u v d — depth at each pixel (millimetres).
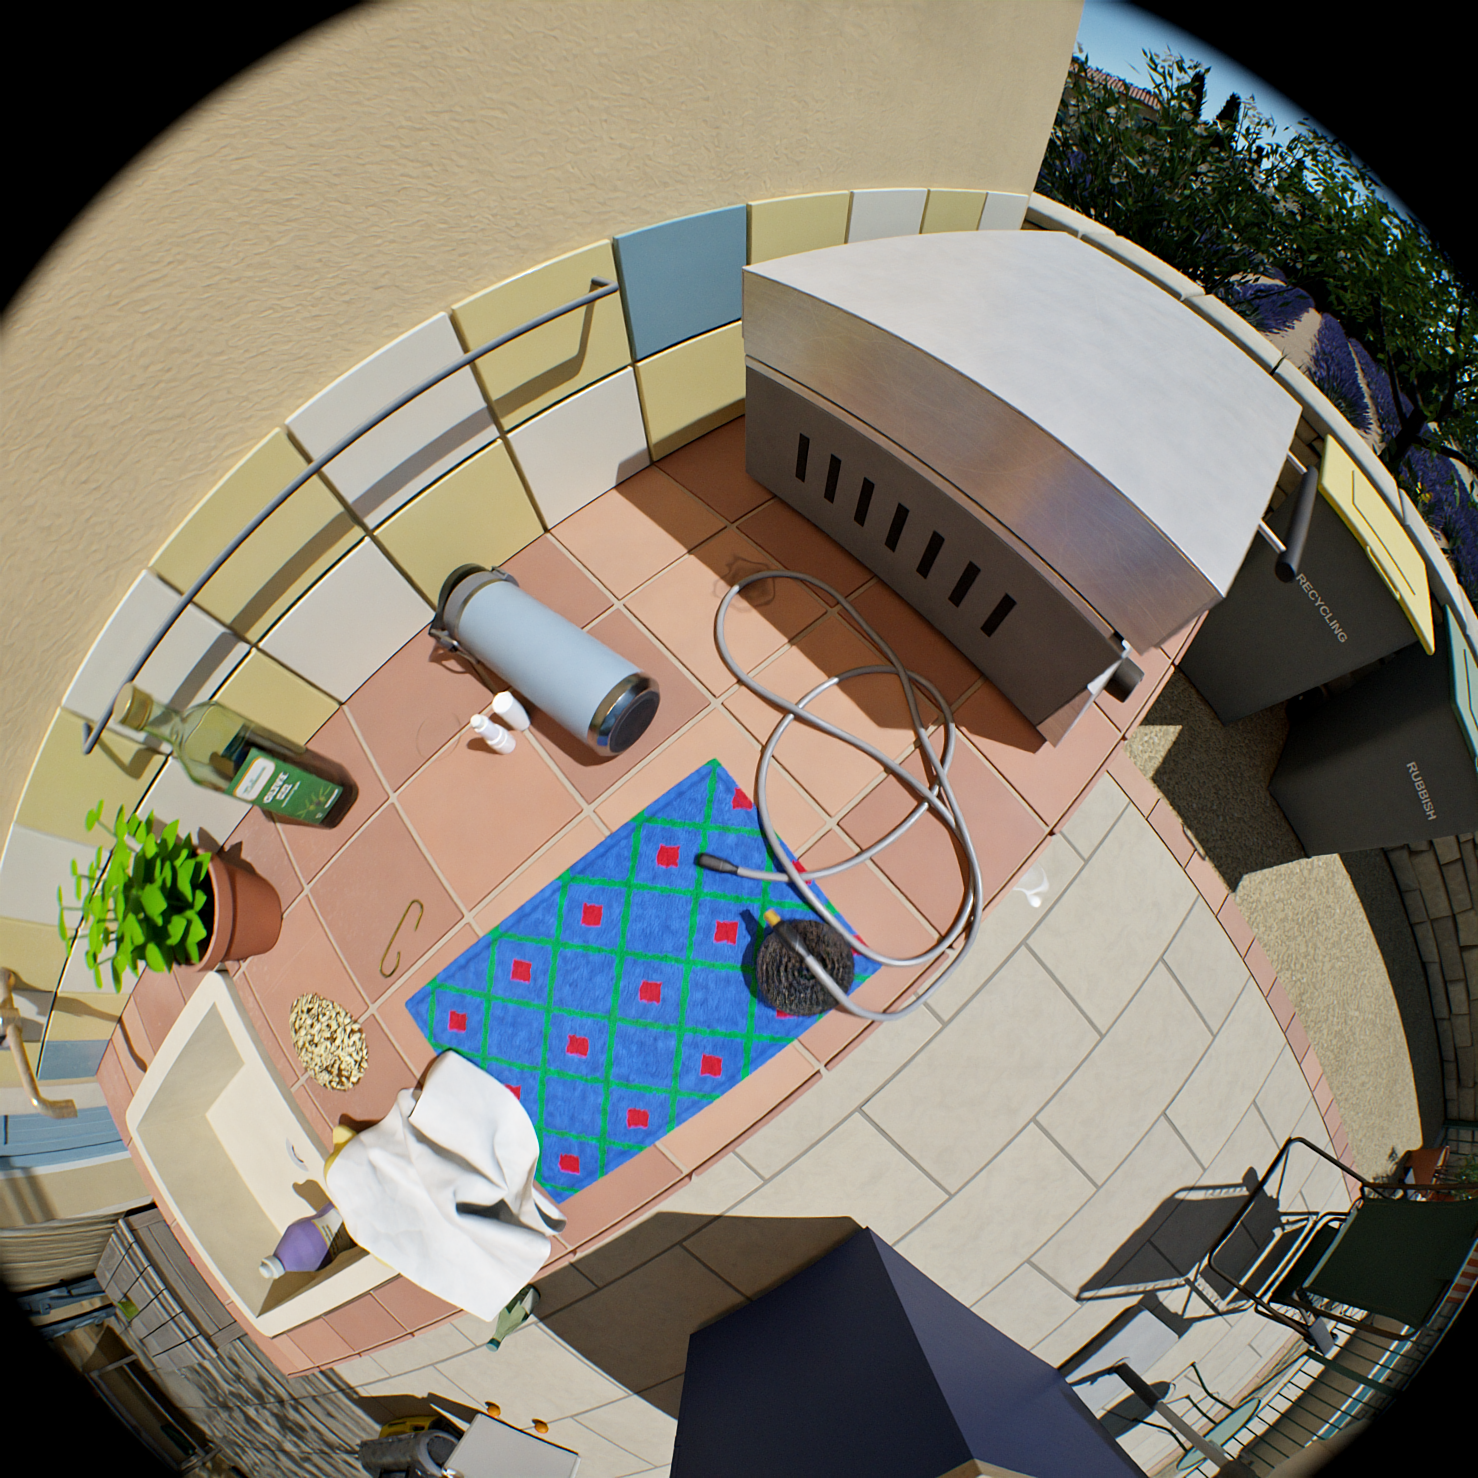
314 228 128
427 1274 324
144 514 189
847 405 368
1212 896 1318
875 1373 575
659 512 567
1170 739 1444
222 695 360
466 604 451
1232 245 904
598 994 445
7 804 159
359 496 347
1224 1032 1214
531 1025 438
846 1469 362
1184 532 240
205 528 243
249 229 90
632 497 573
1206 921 1303
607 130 181
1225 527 245
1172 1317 927
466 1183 354
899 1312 710
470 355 288
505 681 517
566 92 128
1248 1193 1046
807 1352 725
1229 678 1306
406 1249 321
